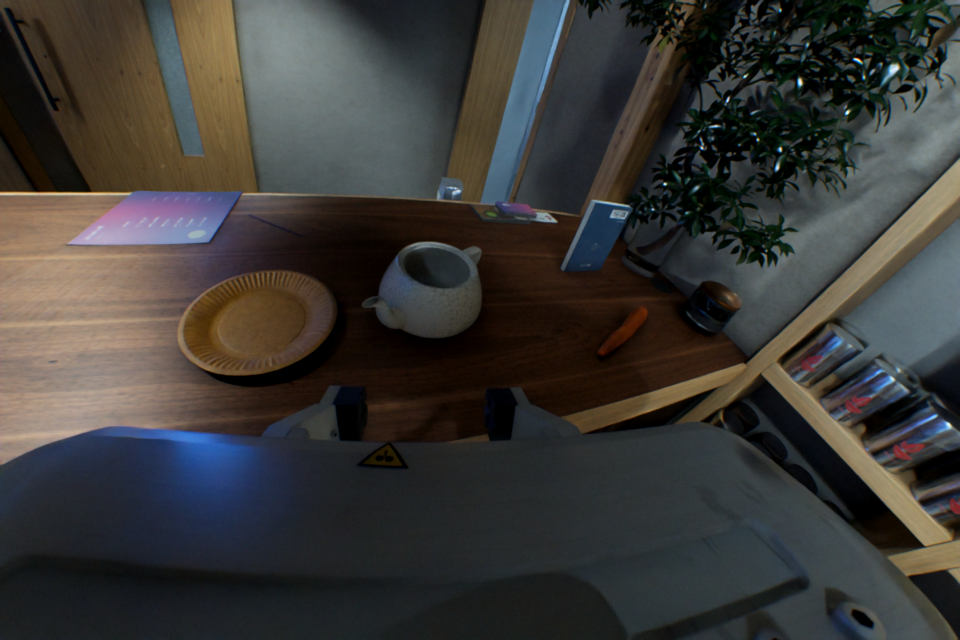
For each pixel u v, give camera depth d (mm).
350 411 108
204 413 243
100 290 303
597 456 75
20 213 362
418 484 64
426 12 1488
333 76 1582
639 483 65
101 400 220
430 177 2241
